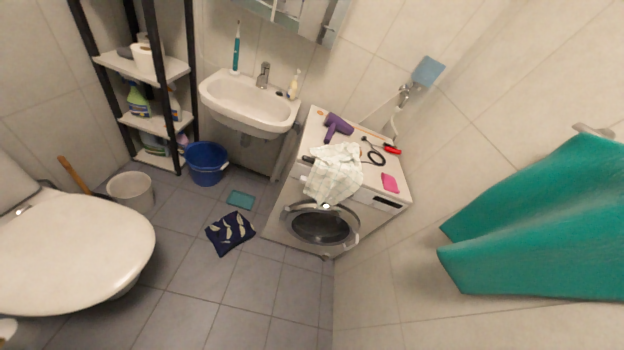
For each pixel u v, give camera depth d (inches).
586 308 14.72
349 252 50.71
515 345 17.47
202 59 44.09
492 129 26.38
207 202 54.71
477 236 21.78
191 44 40.65
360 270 43.42
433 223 29.93
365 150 39.79
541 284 15.97
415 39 35.99
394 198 33.87
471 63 34.04
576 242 13.97
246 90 43.19
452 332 22.44
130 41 42.11
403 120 47.31
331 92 45.08
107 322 34.01
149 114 46.72
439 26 34.23
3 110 27.58
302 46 39.42
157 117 48.64
